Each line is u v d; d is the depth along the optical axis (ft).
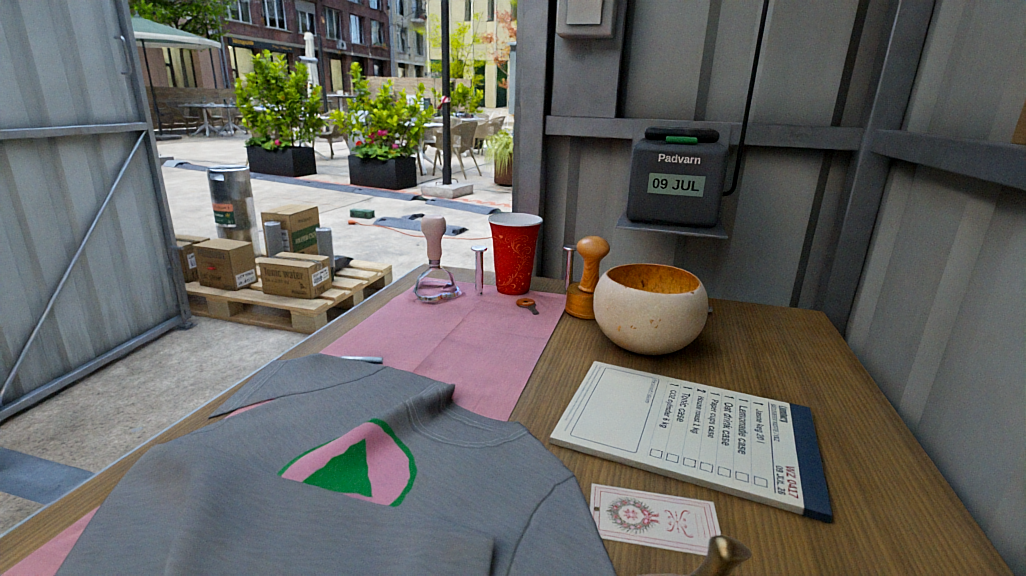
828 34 2.336
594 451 1.385
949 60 2.045
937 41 2.079
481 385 1.703
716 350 2.010
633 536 1.136
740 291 2.812
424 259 12.788
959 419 1.614
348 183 23.014
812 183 2.548
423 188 20.774
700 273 2.891
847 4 2.283
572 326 2.179
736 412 1.568
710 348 2.024
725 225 2.755
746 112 2.364
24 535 1.090
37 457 5.618
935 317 1.843
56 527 1.112
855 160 2.391
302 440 1.395
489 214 17.883
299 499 1.149
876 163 2.332
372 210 16.780
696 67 2.522
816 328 2.240
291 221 9.894
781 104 2.475
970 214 1.714
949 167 1.659
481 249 2.353
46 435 5.974
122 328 7.748
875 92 2.256
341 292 9.226
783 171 2.566
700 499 1.251
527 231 2.347
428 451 1.371
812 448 1.413
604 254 2.189
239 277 9.158
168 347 8.075
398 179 21.689
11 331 6.224
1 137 5.869
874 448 1.460
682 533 1.148
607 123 2.621
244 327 8.835
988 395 1.495
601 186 2.884
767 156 2.563
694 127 2.500
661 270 2.105
